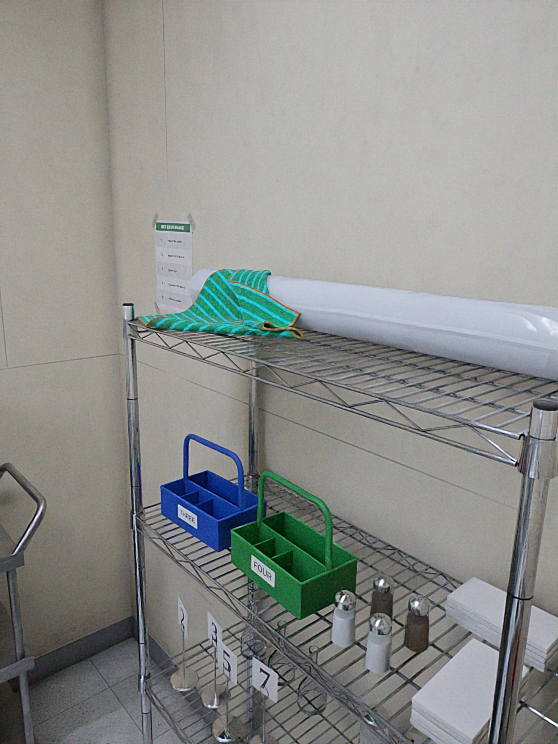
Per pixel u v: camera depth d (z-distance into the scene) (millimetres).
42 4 1727
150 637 2258
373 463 1215
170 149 1648
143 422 2038
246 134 1380
